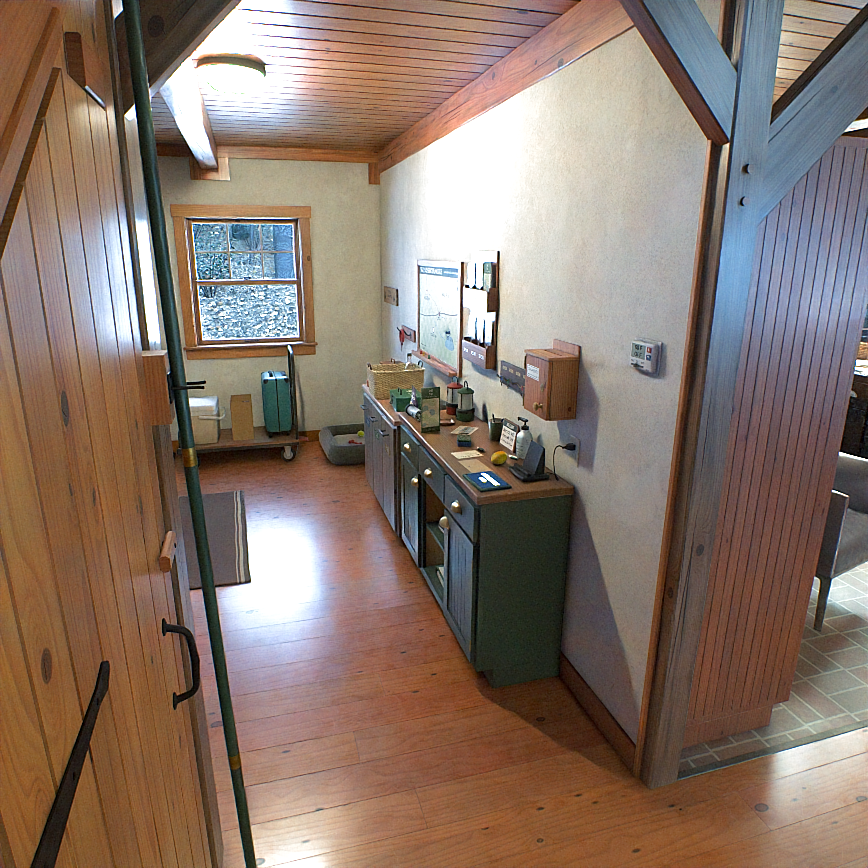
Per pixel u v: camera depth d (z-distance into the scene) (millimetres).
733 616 2197
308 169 5434
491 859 1886
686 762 2252
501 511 2420
